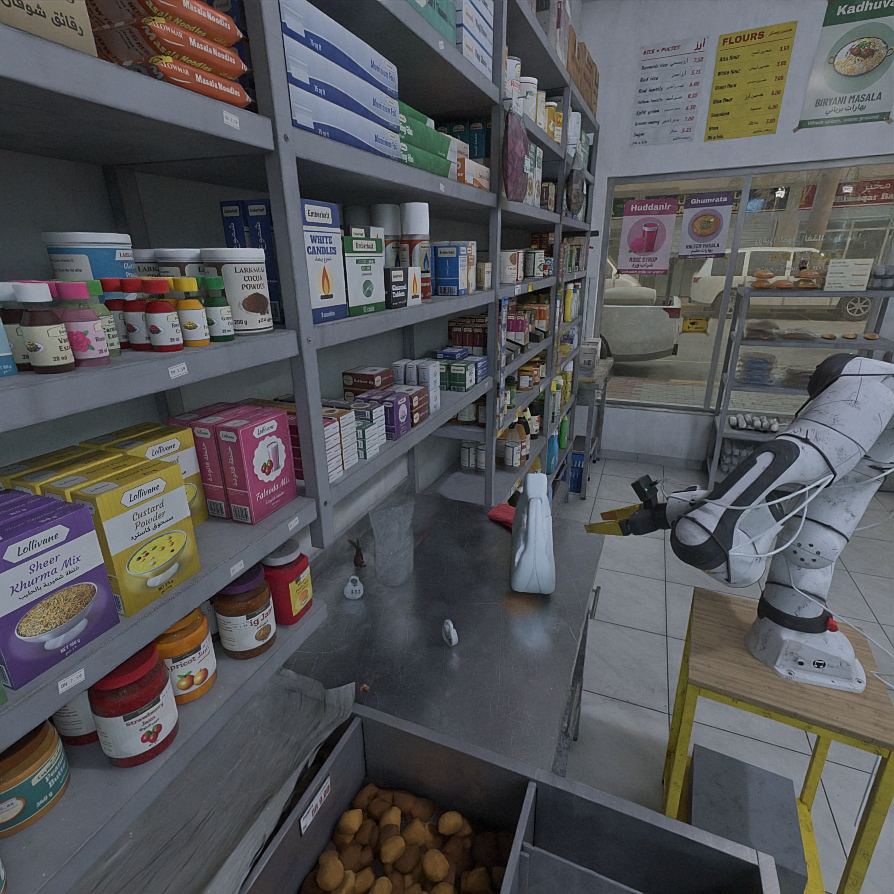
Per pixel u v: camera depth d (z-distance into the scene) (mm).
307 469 799
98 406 477
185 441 694
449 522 1632
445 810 893
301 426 776
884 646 2309
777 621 1171
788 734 1894
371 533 1573
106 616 526
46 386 436
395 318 975
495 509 1670
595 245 3903
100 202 768
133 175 777
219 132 564
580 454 3896
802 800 1514
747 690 1133
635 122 3565
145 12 511
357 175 831
